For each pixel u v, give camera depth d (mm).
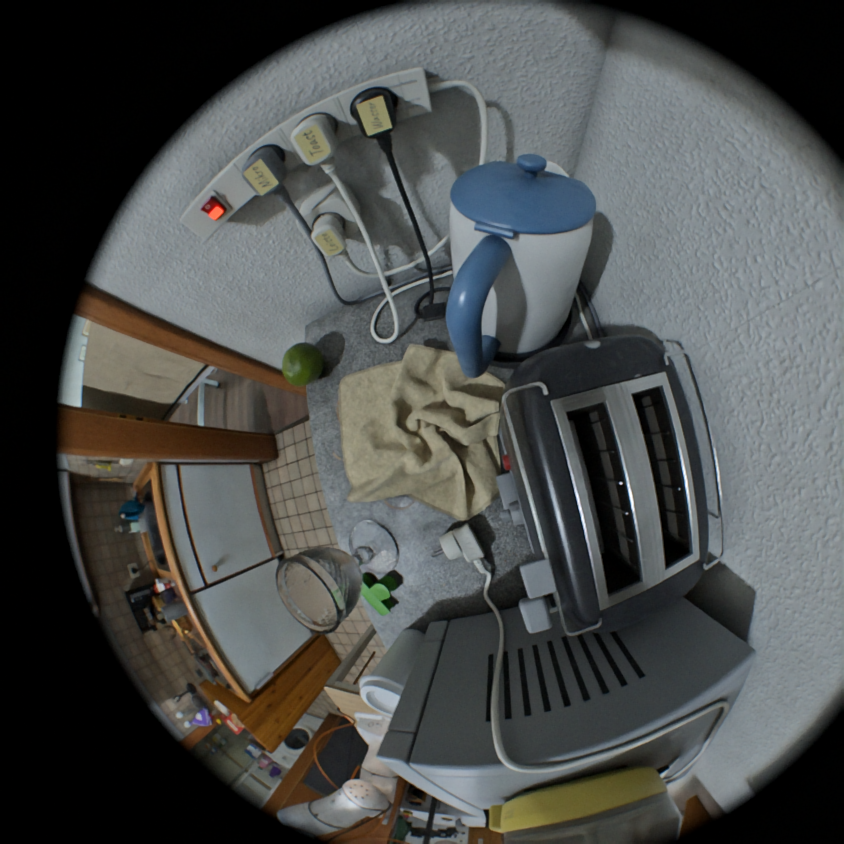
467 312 153
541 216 132
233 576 721
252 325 297
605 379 167
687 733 69
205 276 142
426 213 258
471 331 168
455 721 125
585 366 167
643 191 147
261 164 56
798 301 64
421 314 351
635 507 159
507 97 98
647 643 163
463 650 235
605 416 172
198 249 98
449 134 142
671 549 179
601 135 133
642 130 88
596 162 173
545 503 168
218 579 601
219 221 81
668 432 173
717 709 71
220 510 782
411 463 307
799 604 69
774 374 106
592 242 279
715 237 108
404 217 253
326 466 343
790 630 68
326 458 344
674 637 153
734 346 139
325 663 990
